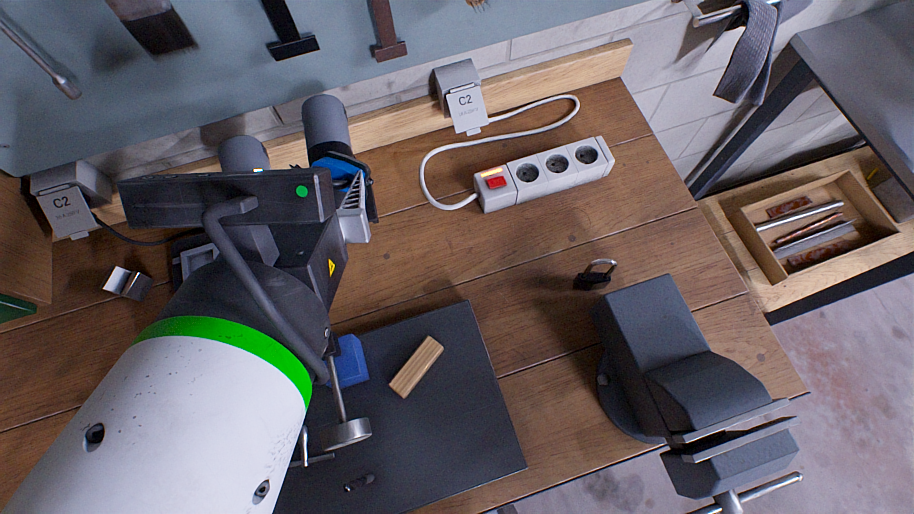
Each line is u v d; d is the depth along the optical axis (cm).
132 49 53.8
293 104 72.9
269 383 23.6
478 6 63.7
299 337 25.4
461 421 63.7
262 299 23.8
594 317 67.4
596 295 73.9
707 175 146.1
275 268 28.5
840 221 153.4
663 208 79.3
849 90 93.1
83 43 51.4
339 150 58.7
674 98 107.9
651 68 94.5
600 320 65.3
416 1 59.9
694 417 48.9
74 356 73.3
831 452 144.4
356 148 84.4
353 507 60.2
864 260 148.9
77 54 52.3
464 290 75.0
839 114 149.5
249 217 27.4
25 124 58.0
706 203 158.7
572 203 80.3
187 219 27.7
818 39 98.4
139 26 47.1
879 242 142.8
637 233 77.7
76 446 18.6
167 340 22.9
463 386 65.5
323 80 66.7
